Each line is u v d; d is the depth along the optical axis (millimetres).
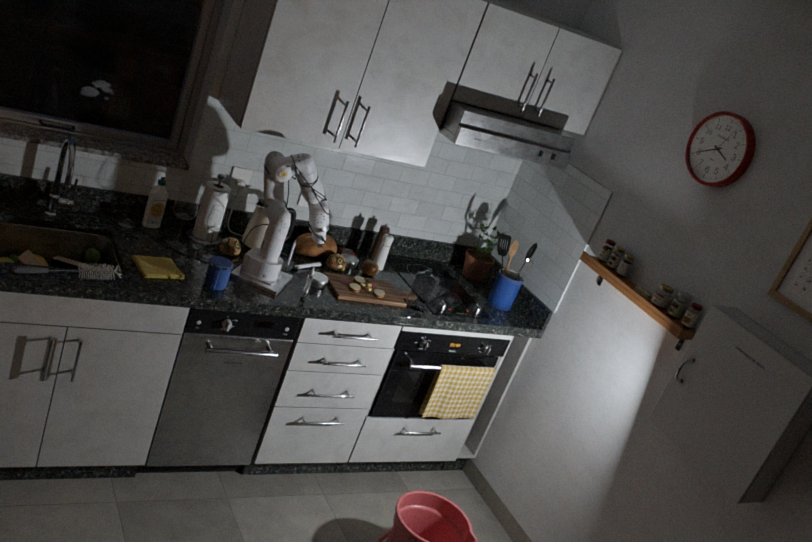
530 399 3872
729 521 2933
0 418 2900
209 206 3326
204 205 3333
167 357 3068
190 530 3219
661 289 3197
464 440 4027
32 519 2997
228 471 3606
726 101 3127
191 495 3393
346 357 3440
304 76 3039
